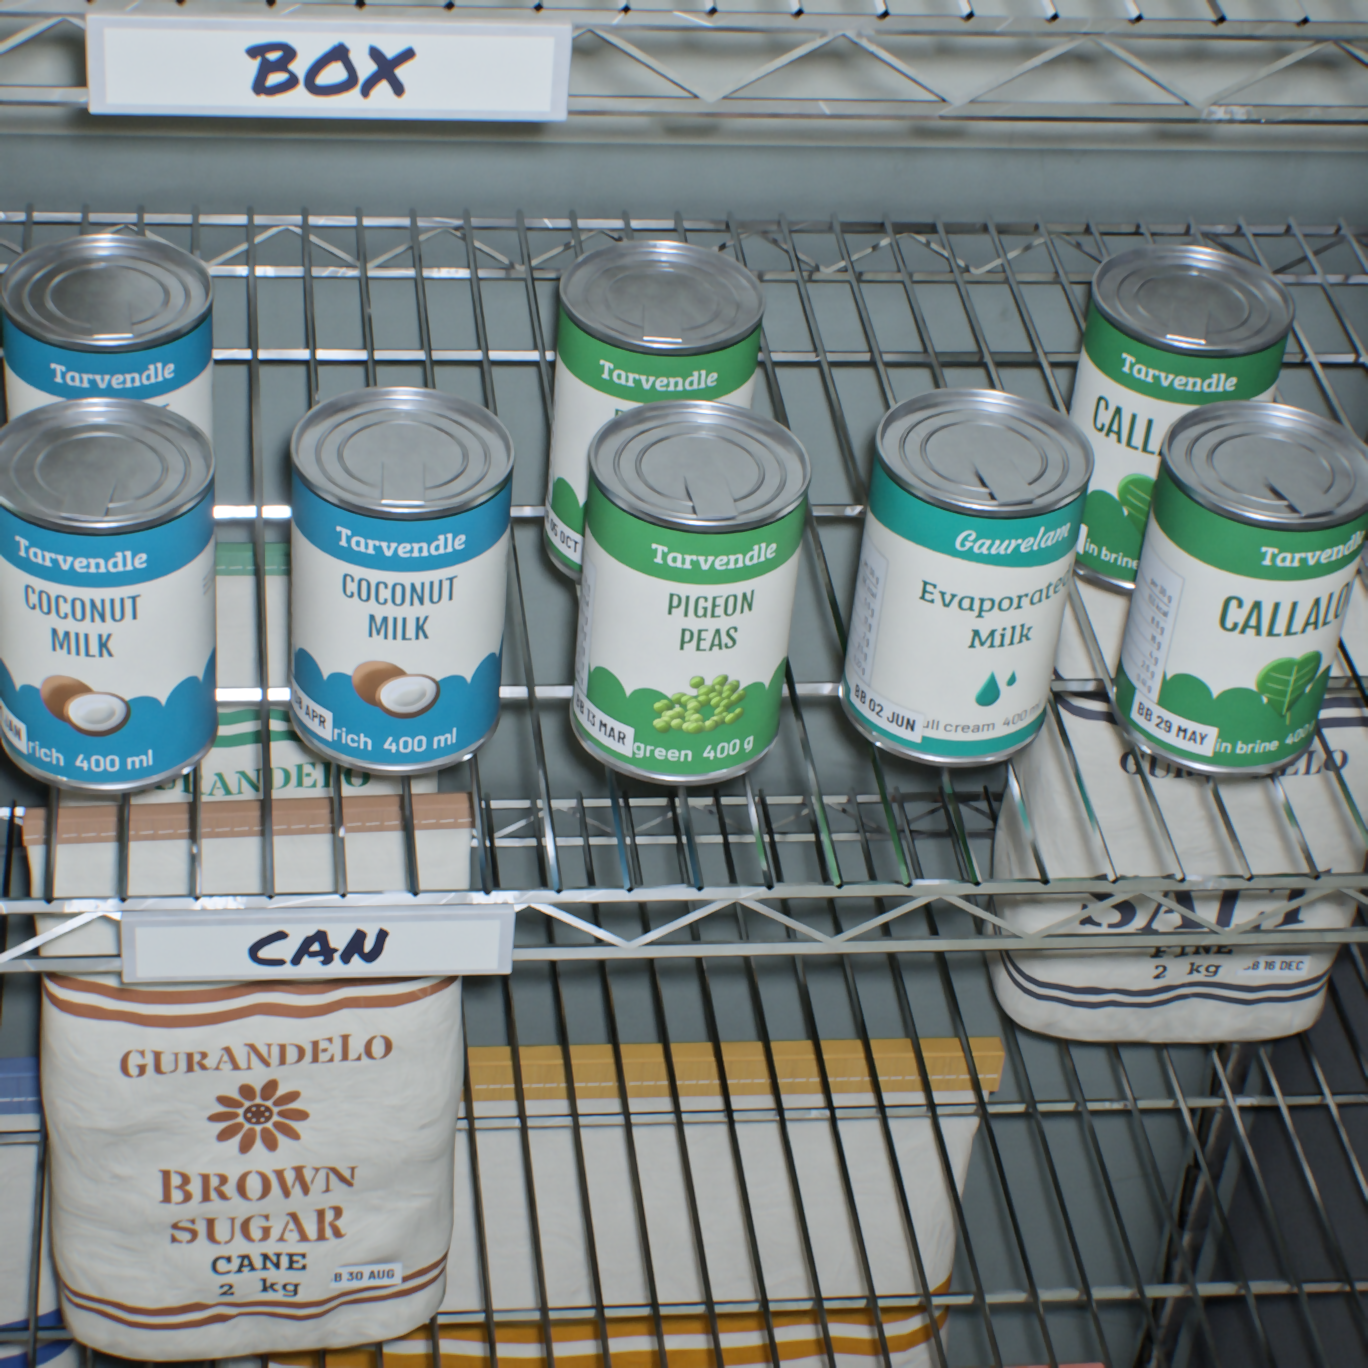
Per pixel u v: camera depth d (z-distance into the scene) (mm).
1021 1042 1791
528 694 1137
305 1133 1240
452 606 1056
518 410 1488
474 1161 1417
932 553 1069
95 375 1099
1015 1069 1804
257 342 1311
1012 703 1110
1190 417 1109
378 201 1411
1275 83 1428
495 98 862
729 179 1425
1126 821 1423
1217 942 1105
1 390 1449
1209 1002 1502
